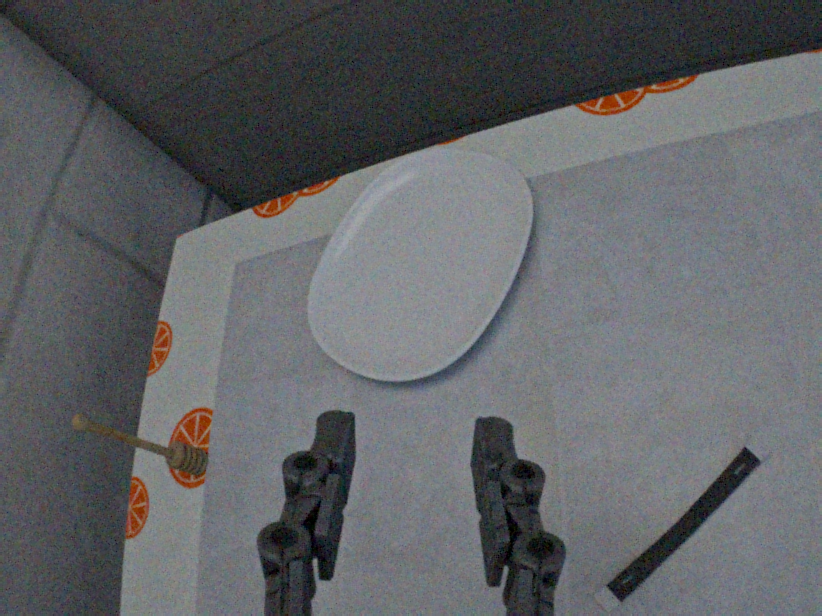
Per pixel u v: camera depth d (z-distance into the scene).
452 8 0.474
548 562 0.143
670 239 0.314
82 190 0.522
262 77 0.546
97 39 0.482
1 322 0.417
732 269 0.290
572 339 0.317
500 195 0.373
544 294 0.336
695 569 0.237
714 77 0.344
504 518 0.160
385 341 0.366
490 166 0.380
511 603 0.140
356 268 0.403
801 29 0.445
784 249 0.279
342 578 0.315
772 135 0.307
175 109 0.579
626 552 0.256
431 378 0.347
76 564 0.430
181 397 0.439
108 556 0.465
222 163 0.662
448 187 0.397
